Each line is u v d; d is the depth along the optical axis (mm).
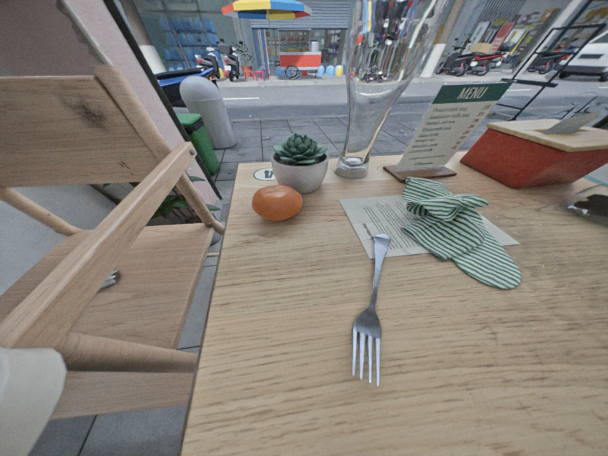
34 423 89
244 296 173
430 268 194
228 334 150
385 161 382
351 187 310
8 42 452
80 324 302
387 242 215
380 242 216
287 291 176
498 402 120
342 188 308
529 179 283
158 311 316
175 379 399
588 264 196
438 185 307
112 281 351
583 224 241
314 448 106
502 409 118
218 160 1851
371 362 126
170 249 415
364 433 111
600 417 115
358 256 206
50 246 622
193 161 953
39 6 414
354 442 108
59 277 130
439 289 177
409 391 124
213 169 1590
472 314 160
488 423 113
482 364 134
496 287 178
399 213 258
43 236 608
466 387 125
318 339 147
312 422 114
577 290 175
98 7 504
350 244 219
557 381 127
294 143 238
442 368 133
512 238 223
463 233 210
